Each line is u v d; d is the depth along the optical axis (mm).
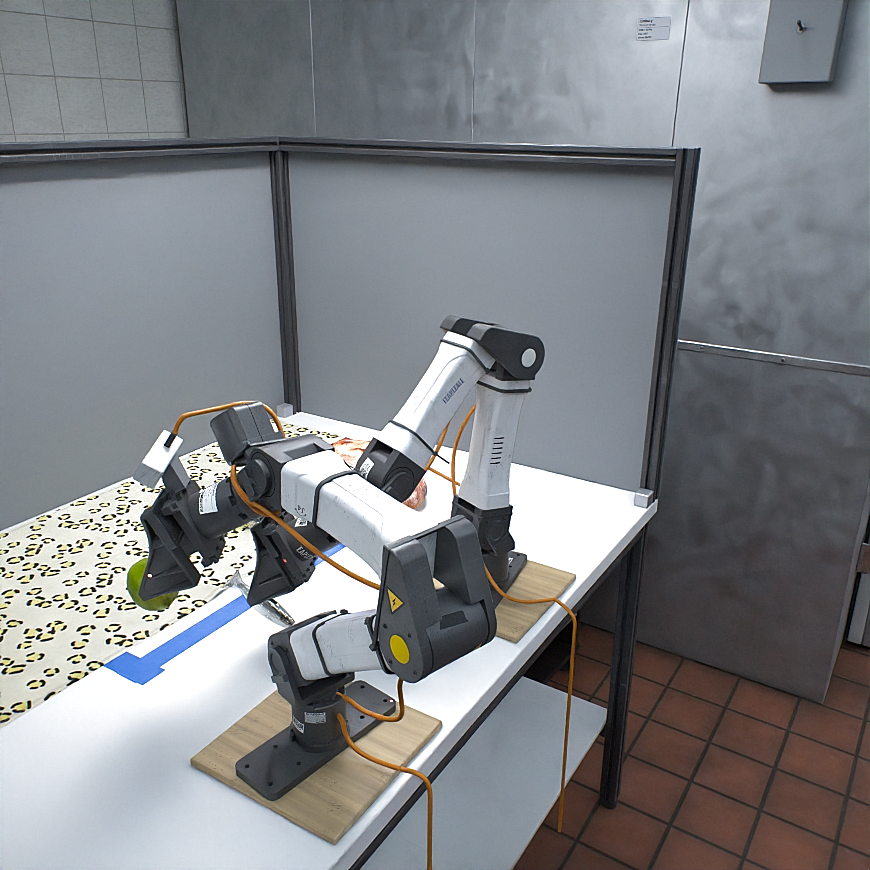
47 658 1156
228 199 1793
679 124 1986
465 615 748
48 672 1128
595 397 1649
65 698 1080
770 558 2179
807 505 2087
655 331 1545
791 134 1868
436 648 722
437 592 770
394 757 969
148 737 1014
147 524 912
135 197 1598
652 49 1970
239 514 944
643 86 2004
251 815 904
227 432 941
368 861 1475
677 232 1448
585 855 1772
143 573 979
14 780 952
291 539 1104
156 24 2672
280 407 2045
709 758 2036
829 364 1960
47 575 1358
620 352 1594
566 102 2114
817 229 1895
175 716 1048
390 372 1905
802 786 1959
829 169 1848
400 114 2379
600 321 1596
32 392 1498
